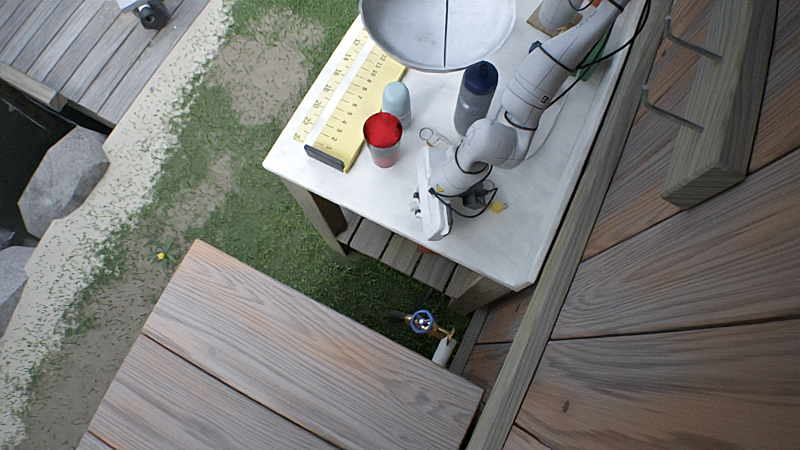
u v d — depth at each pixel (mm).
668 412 338
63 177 1866
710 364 316
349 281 1827
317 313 855
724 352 306
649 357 408
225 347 836
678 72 704
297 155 1045
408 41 790
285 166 1037
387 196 1021
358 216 1586
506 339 1062
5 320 1761
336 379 824
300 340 842
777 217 313
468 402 816
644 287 490
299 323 850
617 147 833
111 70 2114
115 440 785
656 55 891
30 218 1932
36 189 1894
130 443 785
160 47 2149
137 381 816
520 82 663
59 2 2240
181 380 818
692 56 666
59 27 2190
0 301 1744
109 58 2135
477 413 980
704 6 705
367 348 839
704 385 311
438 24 801
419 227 1002
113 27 2185
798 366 232
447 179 831
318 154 999
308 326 849
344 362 832
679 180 436
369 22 779
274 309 856
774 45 416
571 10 1060
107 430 790
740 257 339
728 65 428
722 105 407
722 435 267
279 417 807
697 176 407
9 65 1984
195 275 872
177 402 808
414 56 782
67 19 2207
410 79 1103
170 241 1862
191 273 873
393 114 990
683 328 385
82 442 781
